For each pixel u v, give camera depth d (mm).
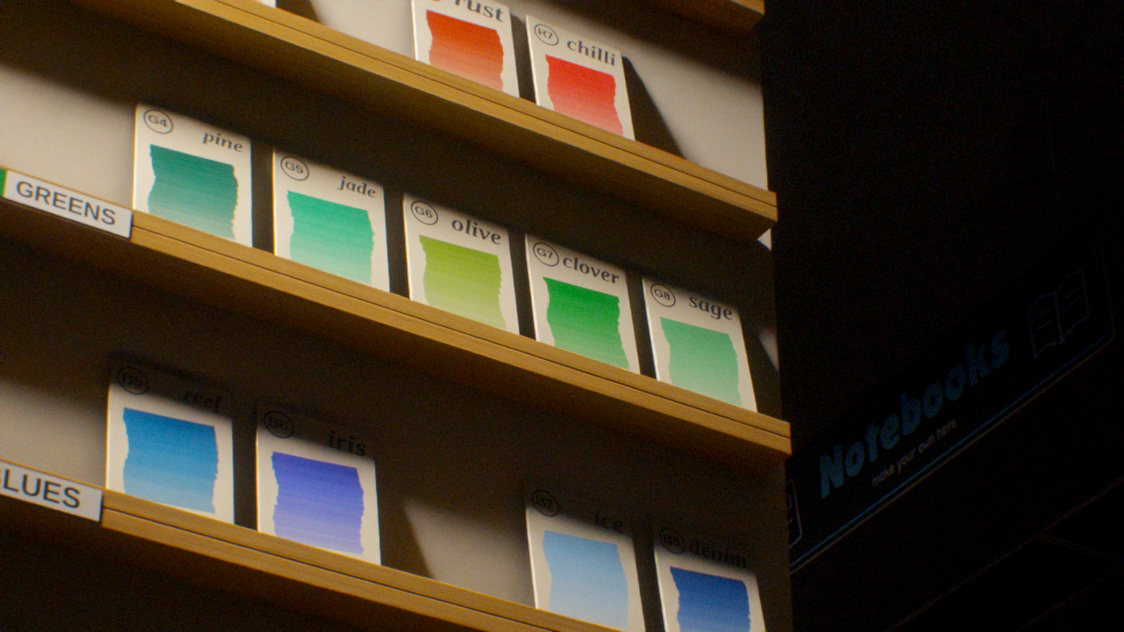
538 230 1650
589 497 1564
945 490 5788
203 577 1375
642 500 1586
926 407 4662
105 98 1513
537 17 1747
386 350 1521
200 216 1487
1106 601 6259
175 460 1400
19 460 1362
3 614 1312
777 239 4966
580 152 1660
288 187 1545
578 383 1557
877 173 4788
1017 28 4435
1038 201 4862
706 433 1602
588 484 1569
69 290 1433
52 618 1326
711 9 1819
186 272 1453
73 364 1410
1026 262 5032
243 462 1440
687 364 1642
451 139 1648
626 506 1576
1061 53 4492
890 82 4562
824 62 4515
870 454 4783
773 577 1613
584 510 1551
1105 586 6191
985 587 6165
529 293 1619
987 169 4778
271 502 1419
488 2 1723
